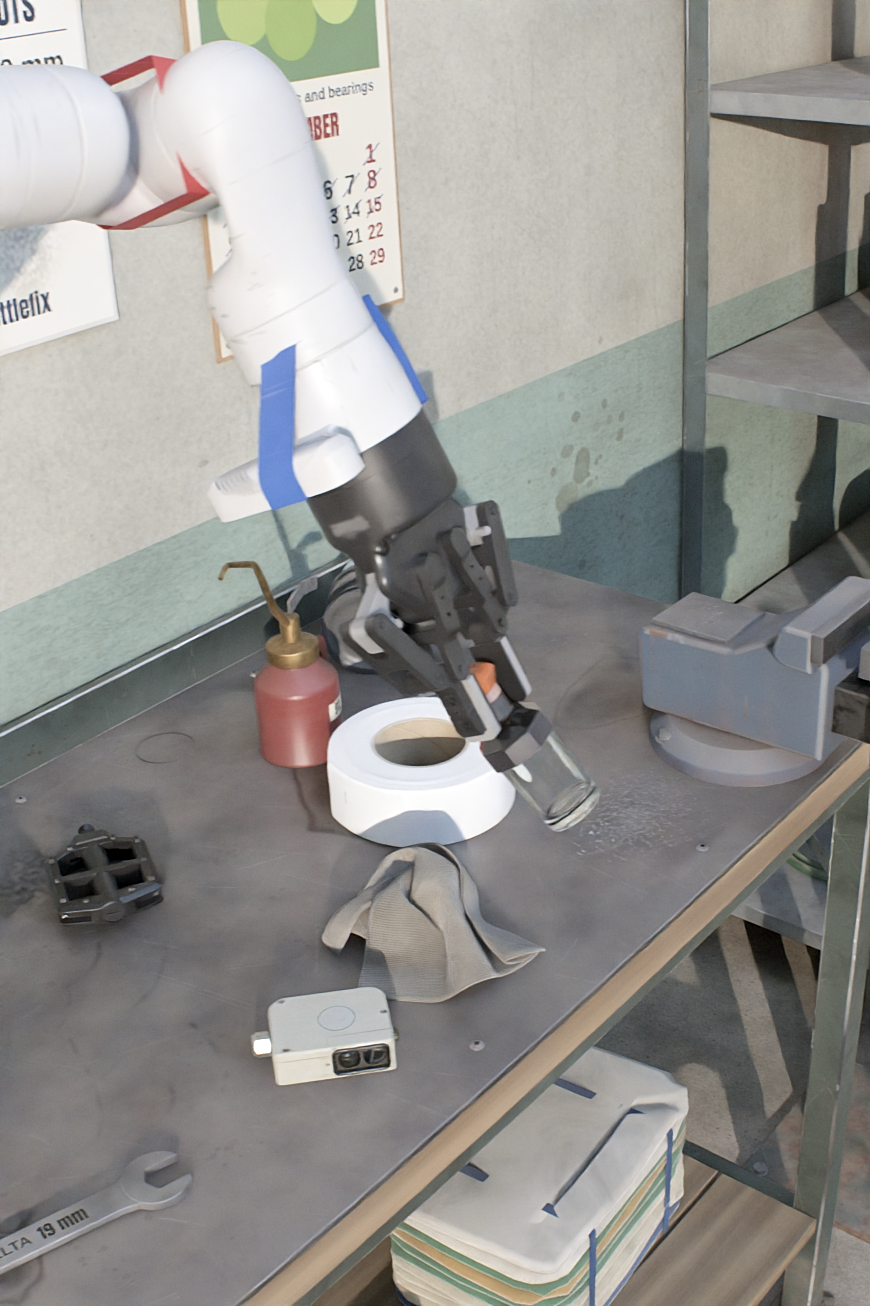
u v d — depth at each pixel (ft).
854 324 7.422
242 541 4.991
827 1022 5.245
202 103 2.175
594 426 6.428
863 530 8.596
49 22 3.867
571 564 6.565
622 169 6.103
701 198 6.436
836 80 6.435
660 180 6.338
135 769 4.448
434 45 5.062
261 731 4.428
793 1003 7.773
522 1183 5.178
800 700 4.061
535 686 4.780
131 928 3.756
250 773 4.397
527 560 6.298
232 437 4.833
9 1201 2.946
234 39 4.365
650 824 4.057
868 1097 7.073
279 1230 2.862
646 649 4.353
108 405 4.412
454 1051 3.302
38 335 4.125
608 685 4.761
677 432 6.976
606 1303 5.311
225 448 4.822
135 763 4.479
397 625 2.477
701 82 6.212
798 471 8.071
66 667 4.548
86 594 4.536
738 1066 7.380
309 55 4.609
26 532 4.302
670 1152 5.444
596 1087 5.598
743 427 7.462
